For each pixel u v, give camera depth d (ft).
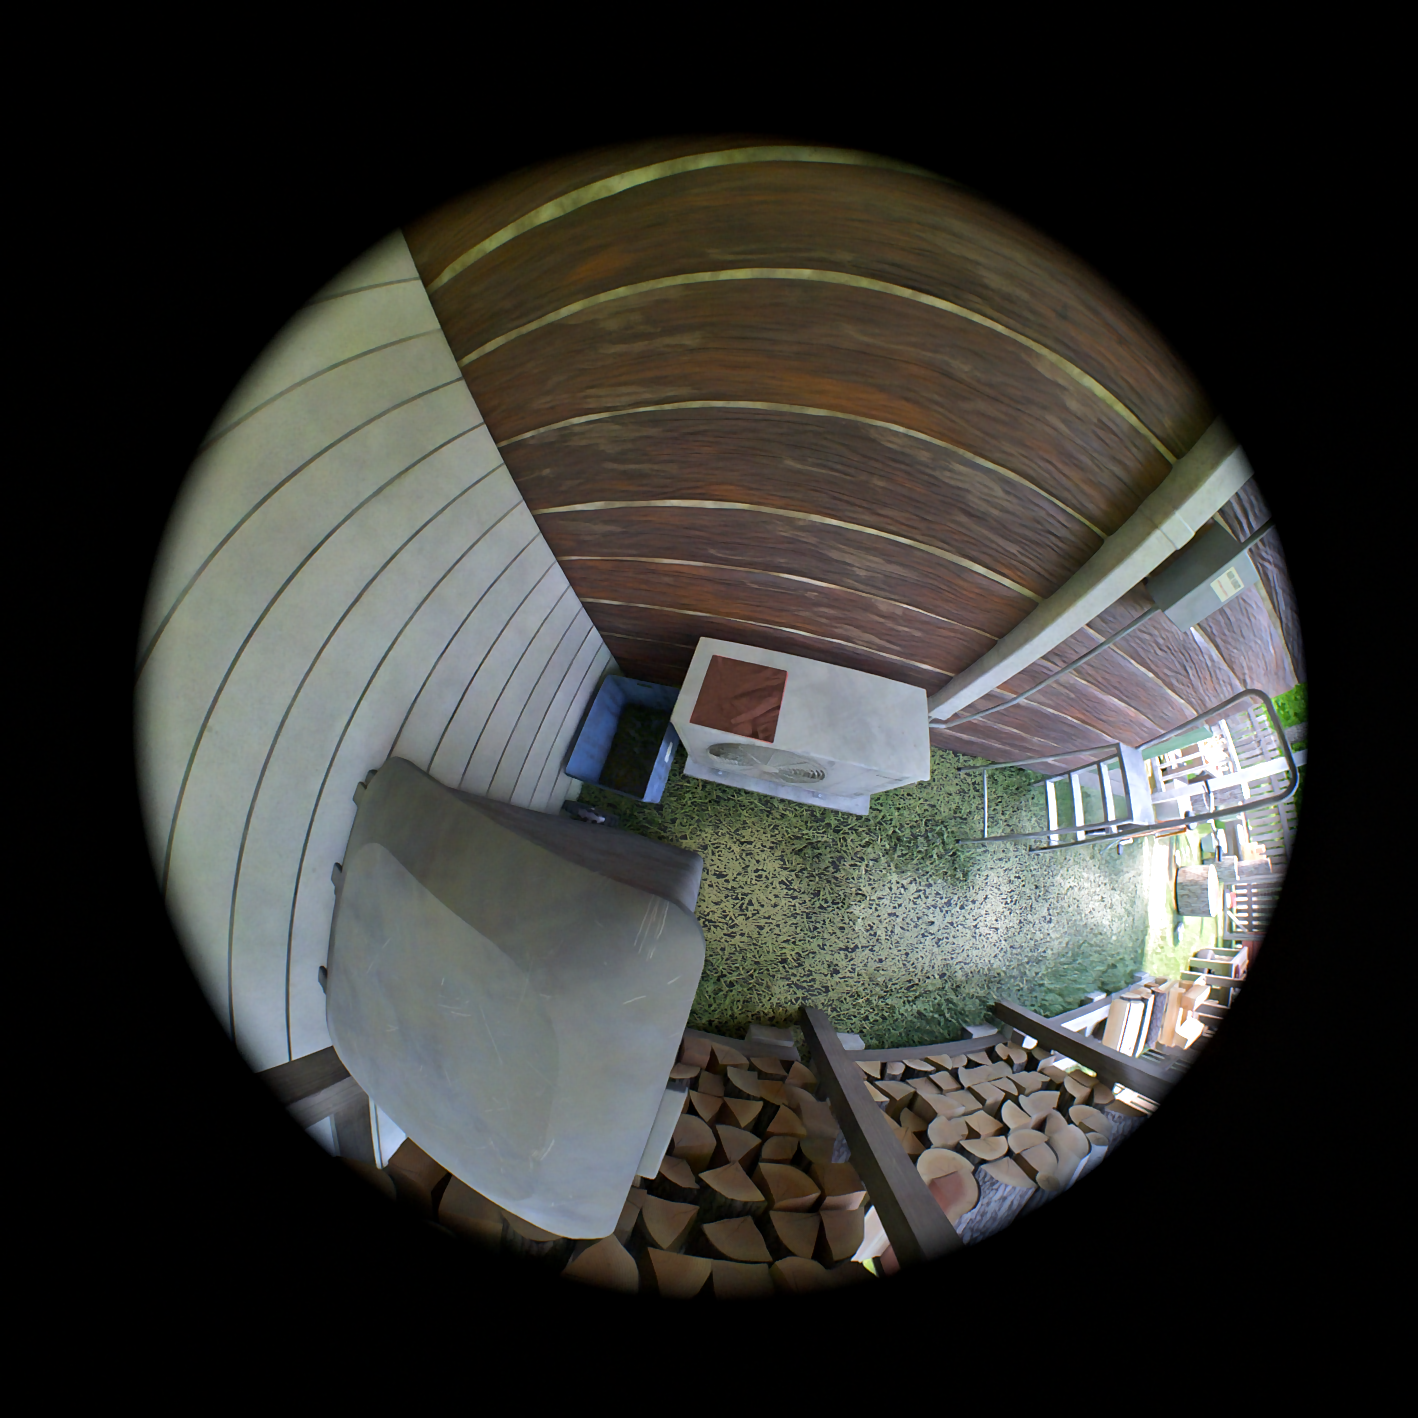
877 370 0.691
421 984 0.447
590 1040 0.468
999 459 0.795
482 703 2.064
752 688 2.505
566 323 0.606
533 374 0.855
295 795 0.589
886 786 2.700
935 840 3.579
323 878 0.681
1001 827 3.510
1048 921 2.684
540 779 3.089
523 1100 0.319
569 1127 0.302
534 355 0.744
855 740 2.288
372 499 0.704
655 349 0.786
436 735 1.632
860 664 2.930
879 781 2.586
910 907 3.222
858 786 2.970
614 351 0.785
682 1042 2.134
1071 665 1.518
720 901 3.486
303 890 0.531
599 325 0.640
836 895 3.389
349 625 0.839
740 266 0.379
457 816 0.809
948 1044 1.906
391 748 1.253
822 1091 1.497
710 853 3.716
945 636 2.126
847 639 2.653
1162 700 1.151
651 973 0.606
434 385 0.627
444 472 1.046
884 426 0.951
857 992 2.788
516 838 0.821
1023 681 2.151
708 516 1.808
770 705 2.433
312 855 0.641
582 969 0.572
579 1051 0.442
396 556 0.999
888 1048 2.287
